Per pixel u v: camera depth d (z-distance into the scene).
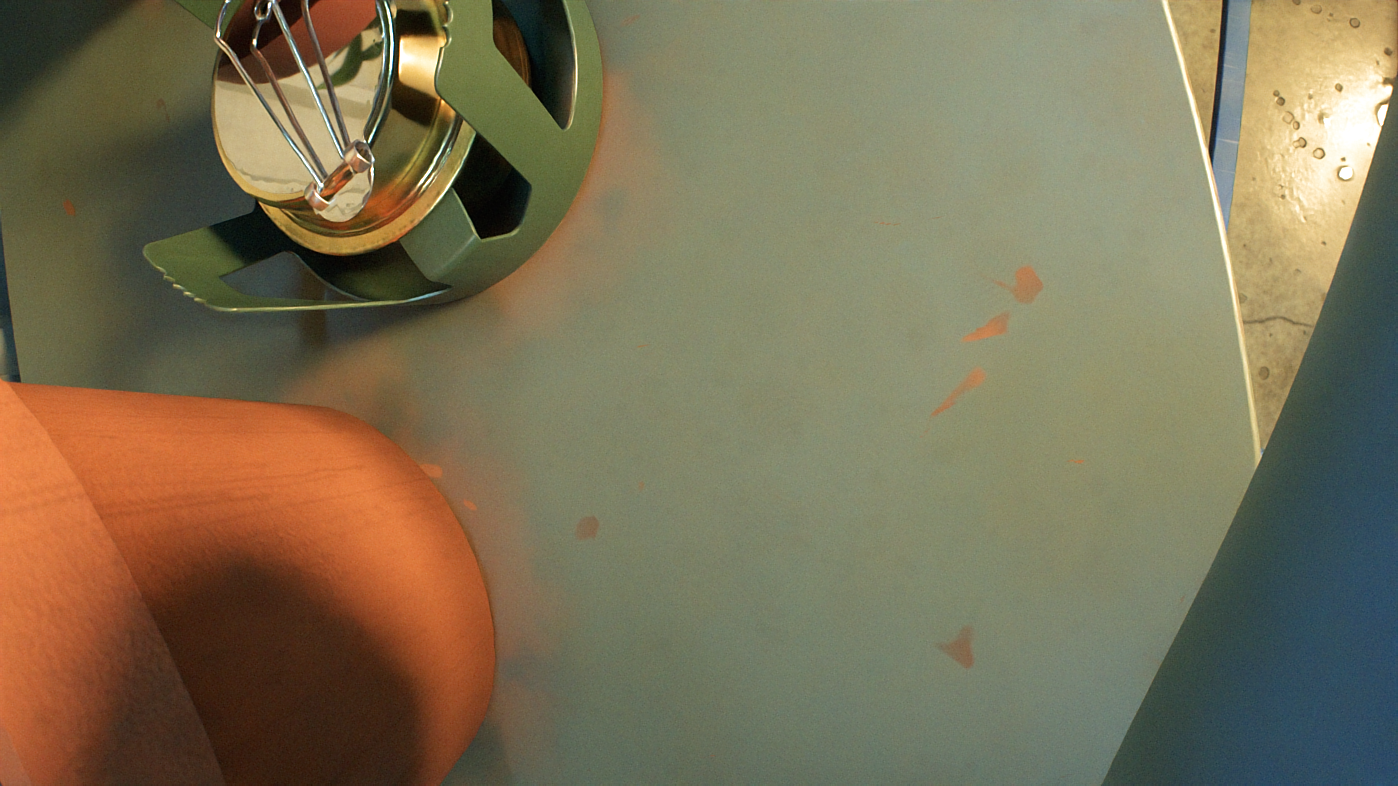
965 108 0.172
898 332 0.180
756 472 0.193
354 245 0.181
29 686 0.084
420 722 0.173
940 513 0.181
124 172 0.254
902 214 0.178
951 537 0.181
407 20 0.156
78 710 0.088
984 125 0.171
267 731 0.124
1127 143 0.162
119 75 0.253
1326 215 0.836
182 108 0.242
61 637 0.091
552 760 0.219
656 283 0.196
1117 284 0.165
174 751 0.098
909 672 0.186
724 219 0.190
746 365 0.192
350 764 0.144
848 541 0.188
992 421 0.176
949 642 0.183
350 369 0.227
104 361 0.266
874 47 0.176
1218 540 0.163
